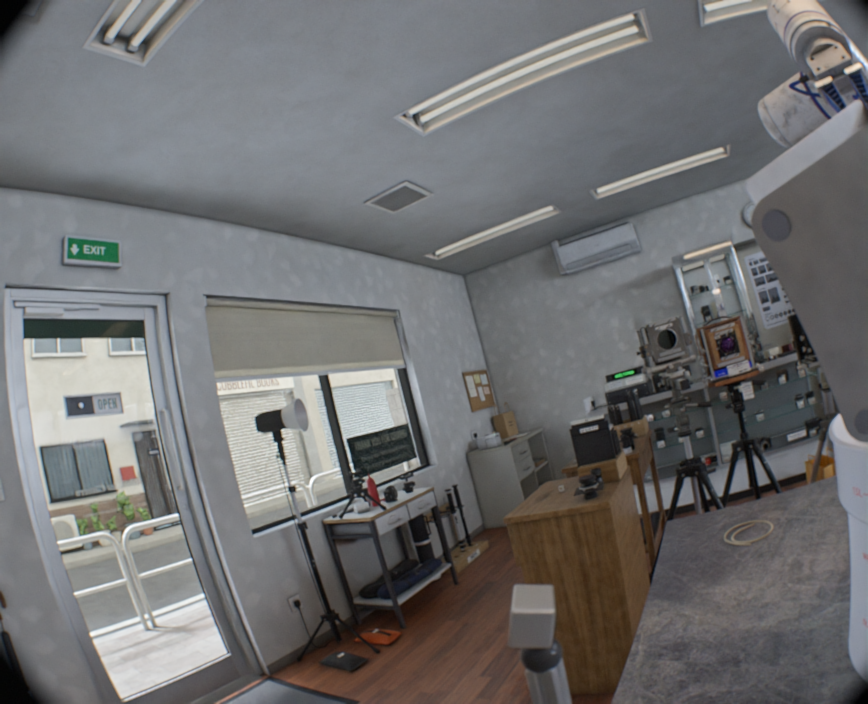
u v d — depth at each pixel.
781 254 0.271
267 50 1.433
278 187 2.490
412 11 1.438
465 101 2.236
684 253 3.917
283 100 1.765
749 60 1.930
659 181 3.715
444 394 4.400
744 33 1.683
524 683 1.615
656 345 1.859
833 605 0.441
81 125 1.356
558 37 1.727
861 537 0.307
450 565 3.045
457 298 5.180
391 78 1.827
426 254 4.387
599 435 1.712
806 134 0.572
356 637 2.421
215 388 2.359
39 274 1.566
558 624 1.478
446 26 1.561
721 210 4.100
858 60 0.400
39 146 1.318
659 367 1.852
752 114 2.595
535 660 0.251
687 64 1.991
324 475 4.876
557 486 1.839
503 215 3.850
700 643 0.530
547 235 4.665
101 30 1.045
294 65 1.569
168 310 2.245
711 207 4.149
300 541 2.395
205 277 2.470
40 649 1.060
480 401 4.964
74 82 1.124
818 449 1.686
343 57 1.609
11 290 1.462
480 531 4.266
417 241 3.993
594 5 1.522
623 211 4.374
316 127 2.042
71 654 1.176
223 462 2.269
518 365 5.175
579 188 3.582
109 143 1.553
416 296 4.448
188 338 2.282
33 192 1.554
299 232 3.176
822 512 0.743
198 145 1.854
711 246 3.792
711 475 2.992
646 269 4.505
